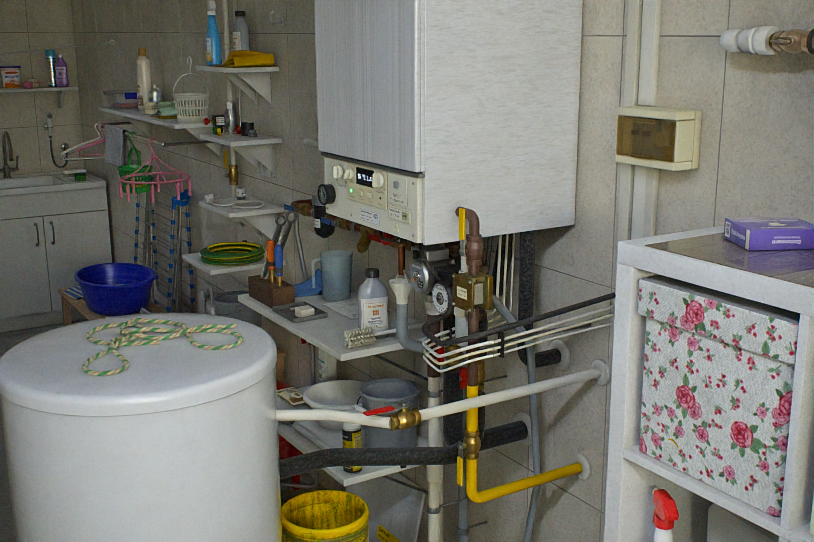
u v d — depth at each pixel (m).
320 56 2.550
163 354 2.144
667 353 1.668
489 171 2.338
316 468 2.554
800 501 1.487
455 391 2.624
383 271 3.401
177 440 1.964
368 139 2.394
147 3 5.161
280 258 3.362
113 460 1.939
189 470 1.991
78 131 6.669
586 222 2.482
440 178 2.269
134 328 2.332
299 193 3.892
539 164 2.413
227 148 4.477
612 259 2.421
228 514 2.071
